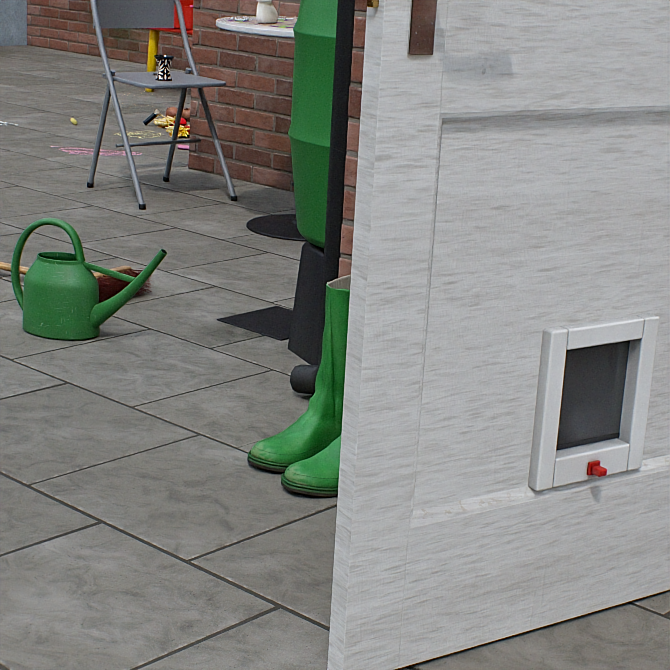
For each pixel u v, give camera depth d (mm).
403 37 1953
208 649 2293
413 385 2120
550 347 2249
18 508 2778
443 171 2070
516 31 2058
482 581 2305
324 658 2288
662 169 2313
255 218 5408
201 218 5400
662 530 2519
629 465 2418
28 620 2351
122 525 2727
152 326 4002
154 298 4291
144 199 5682
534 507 2327
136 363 3679
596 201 2251
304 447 3044
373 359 2066
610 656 2344
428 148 2024
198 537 2695
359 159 2008
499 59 2054
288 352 3840
